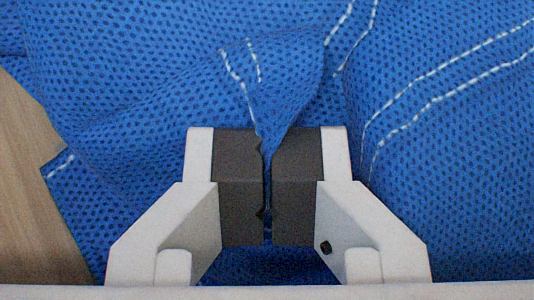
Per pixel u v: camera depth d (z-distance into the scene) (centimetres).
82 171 18.3
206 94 16.9
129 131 16.5
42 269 18.2
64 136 16.8
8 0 17.9
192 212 14.9
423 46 17.0
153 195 17.5
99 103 17.3
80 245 18.2
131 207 18.3
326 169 15.7
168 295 12.5
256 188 15.6
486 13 17.2
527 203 16.8
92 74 17.3
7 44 18.1
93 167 17.0
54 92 16.9
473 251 16.8
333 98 18.1
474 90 16.7
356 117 17.2
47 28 17.1
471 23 17.2
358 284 13.5
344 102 18.3
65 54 17.0
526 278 17.4
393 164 16.2
